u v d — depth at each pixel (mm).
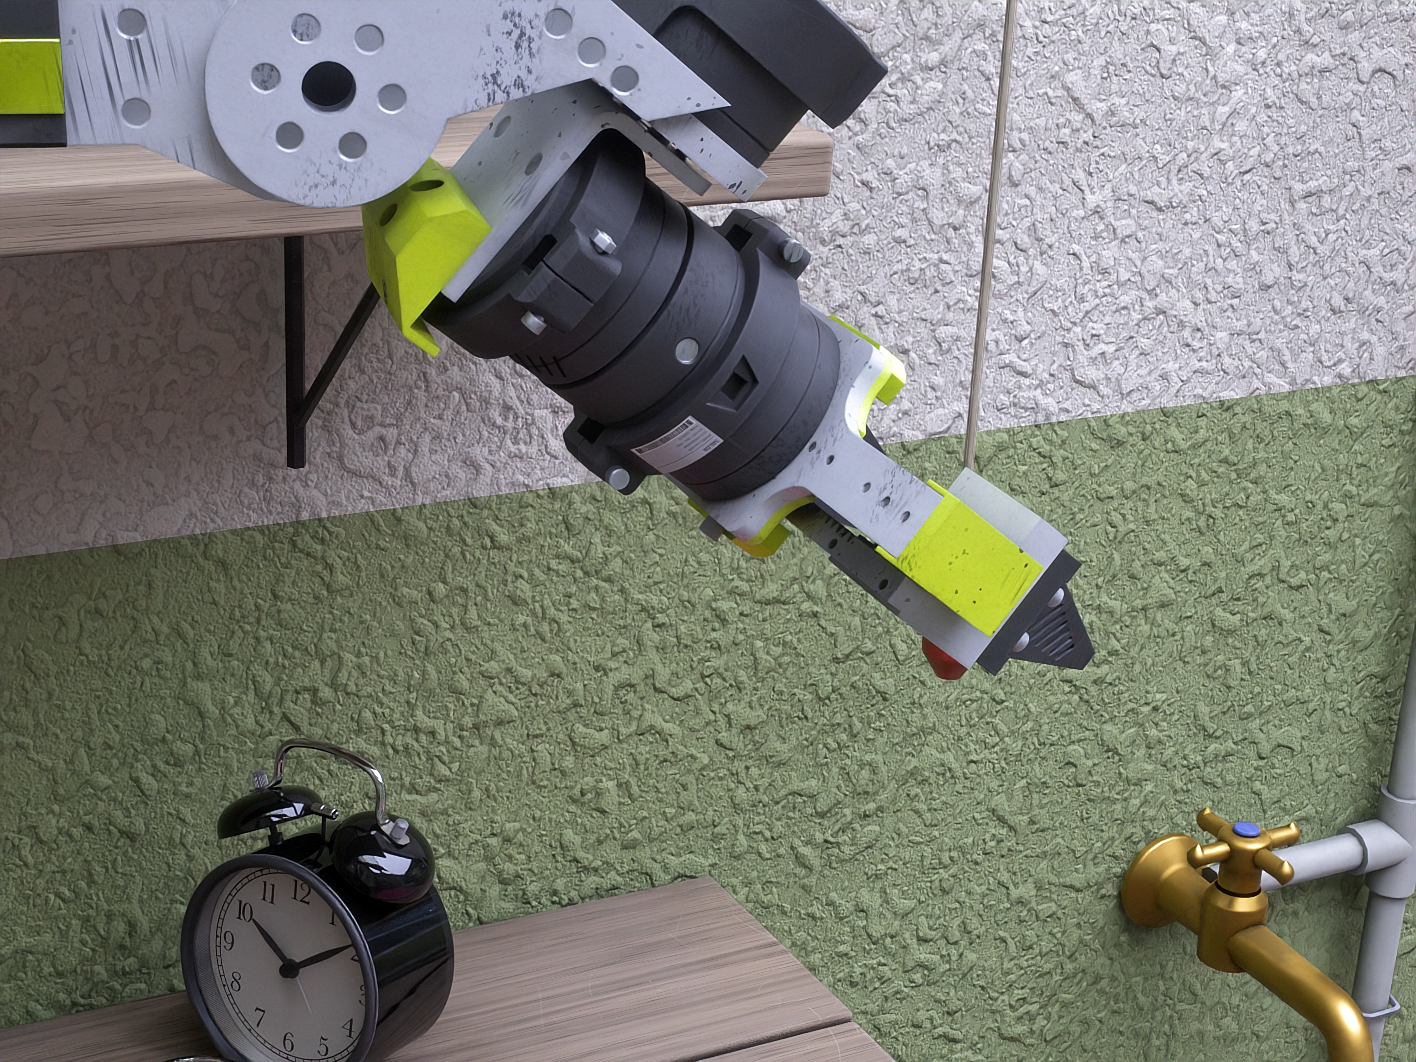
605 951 1069
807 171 833
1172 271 1166
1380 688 1342
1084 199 1126
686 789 1134
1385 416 1270
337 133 536
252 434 967
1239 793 1316
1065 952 1294
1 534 931
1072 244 1131
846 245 1071
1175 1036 1360
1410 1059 1472
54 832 986
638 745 1111
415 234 557
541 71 540
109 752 985
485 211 570
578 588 1066
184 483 960
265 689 1009
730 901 1116
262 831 1032
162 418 946
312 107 536
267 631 1000
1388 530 1301
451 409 1006
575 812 1107
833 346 618
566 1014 1020
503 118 591
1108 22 1097
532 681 1072
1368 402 1260
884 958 1232
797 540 1114
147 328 931
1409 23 1184
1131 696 1251
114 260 916
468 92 538
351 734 1037
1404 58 1190
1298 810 1344
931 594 577
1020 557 567
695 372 589
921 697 1183
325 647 1016
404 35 531
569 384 594
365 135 537
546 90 542
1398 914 1369
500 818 1089
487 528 1034
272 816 935
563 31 538
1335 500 1273
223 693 1001
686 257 585
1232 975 1366
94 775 985
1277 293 1203
